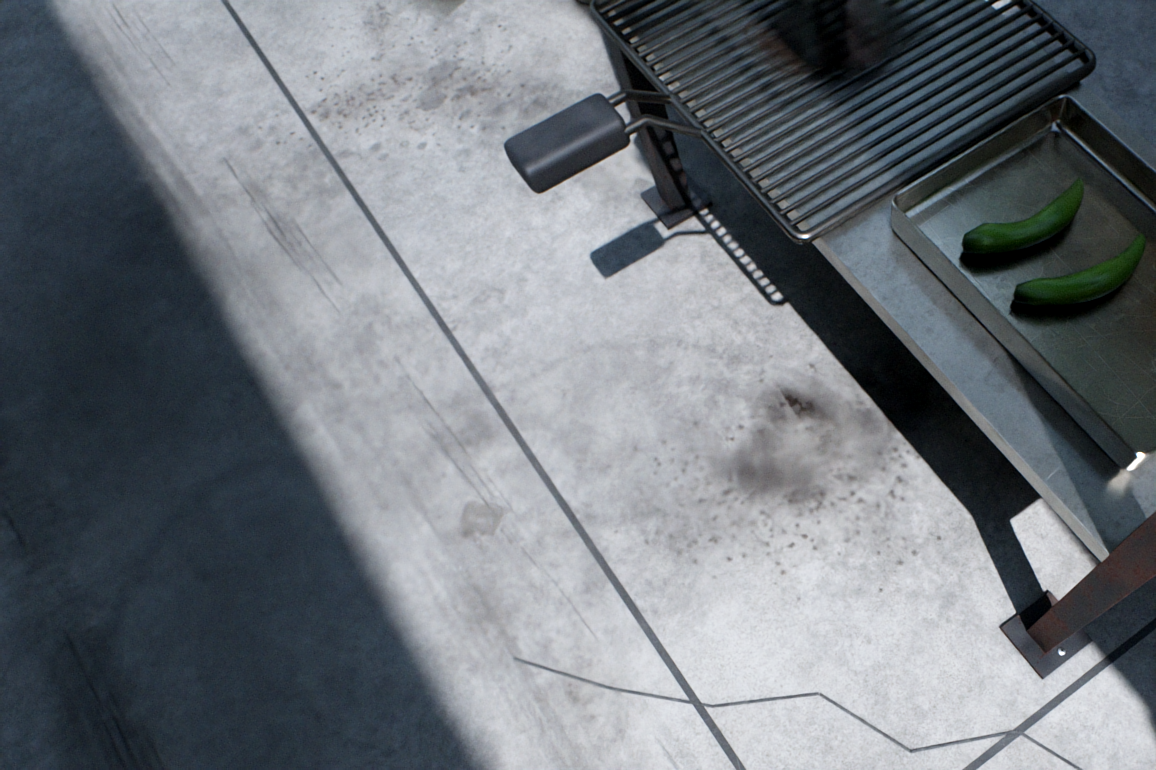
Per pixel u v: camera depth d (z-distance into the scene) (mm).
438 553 660
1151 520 360
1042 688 613
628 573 651
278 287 753
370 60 851
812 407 699
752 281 745
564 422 699
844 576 646
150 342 735
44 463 695
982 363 458
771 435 691
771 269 750
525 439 694
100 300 752
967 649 624
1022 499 666
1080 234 484
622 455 687
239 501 679
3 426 708
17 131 826
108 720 618
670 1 550
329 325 738
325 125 821
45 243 776
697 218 772
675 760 600
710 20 544
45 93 844
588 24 863
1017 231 462
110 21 878
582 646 631
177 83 845
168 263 765
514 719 612
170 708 620
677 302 739
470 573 653
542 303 742
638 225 770
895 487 672
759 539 658
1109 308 465
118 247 773
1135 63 829
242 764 605
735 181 786
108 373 725
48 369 727
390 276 755
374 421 703
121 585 655
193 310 746
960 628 630
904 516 663
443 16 871
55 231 781
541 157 462
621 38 538
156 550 665
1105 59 832
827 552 653
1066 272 475
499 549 660
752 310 735
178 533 670
